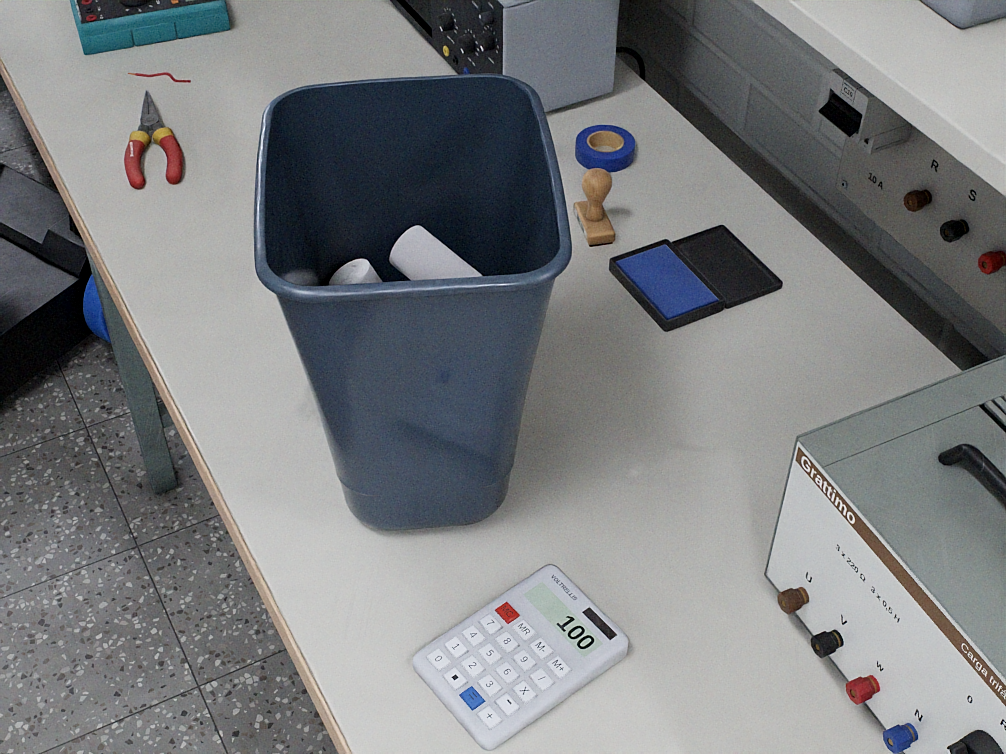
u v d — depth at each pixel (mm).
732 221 1468
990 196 1181
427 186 1170
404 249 1160
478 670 1045
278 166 1069
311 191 1148
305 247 1129
